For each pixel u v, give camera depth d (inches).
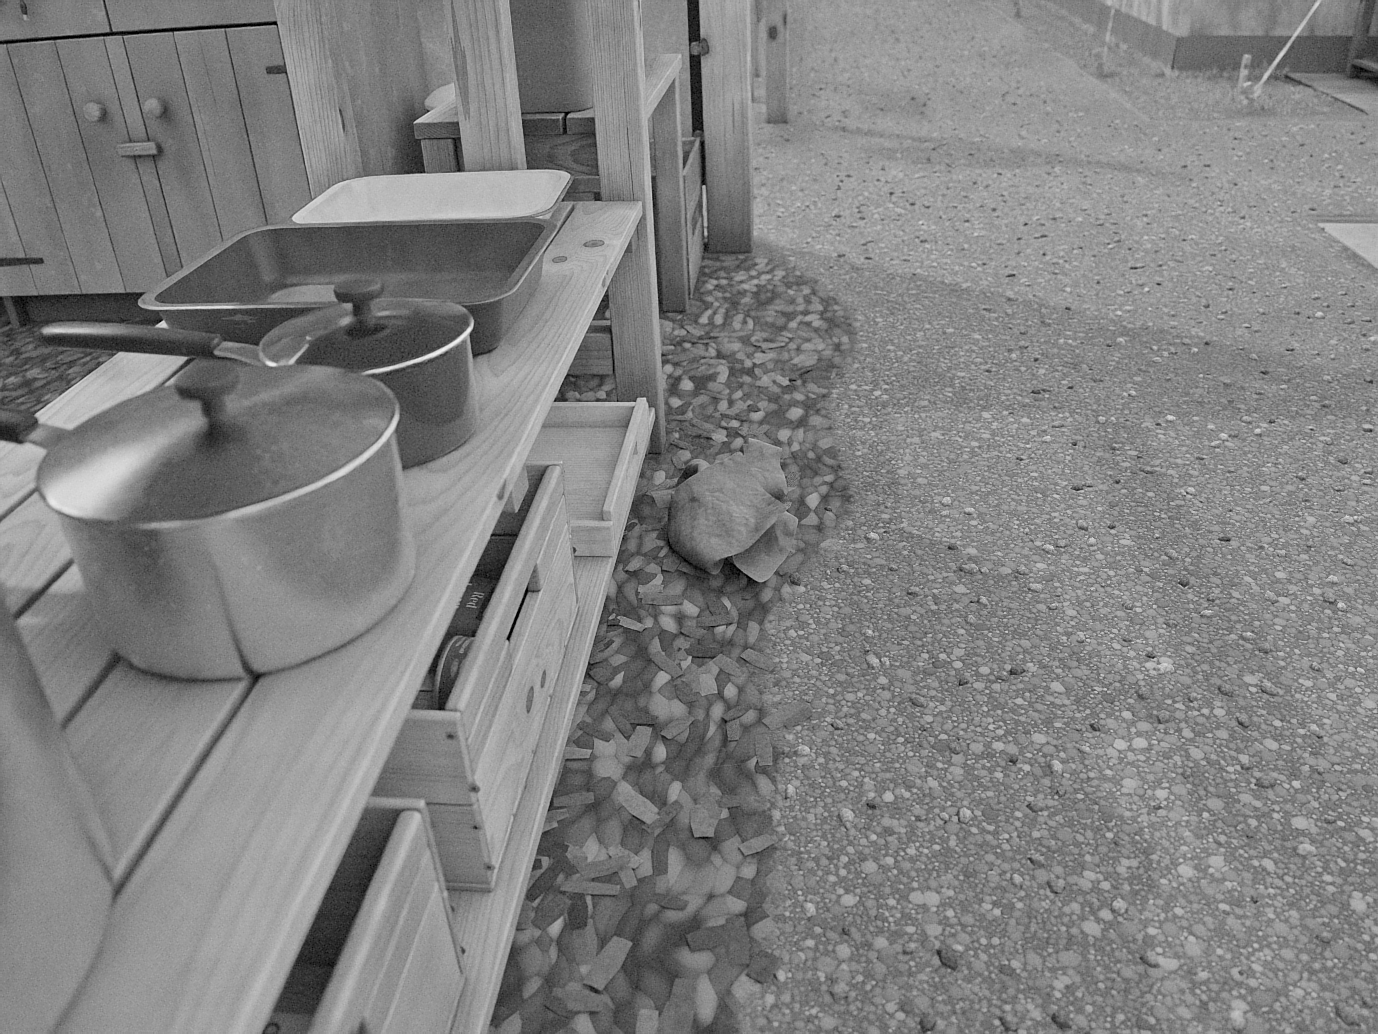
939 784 38.34
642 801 38.19
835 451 60.30
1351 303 76.38
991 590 48.33
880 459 59.29
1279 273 82.86
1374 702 40.78
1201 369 67.87
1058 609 46.90
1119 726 40.43
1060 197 102.91
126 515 20.23
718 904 34.28
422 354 28.80
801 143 127.31
